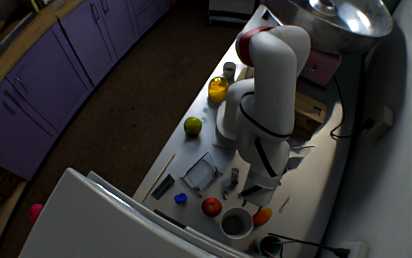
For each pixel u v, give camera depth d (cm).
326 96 97.3
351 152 89.5
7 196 131.3
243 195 54.5
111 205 17.2
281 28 46.0
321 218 73.3
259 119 45.5
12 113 109.3
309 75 96.5
